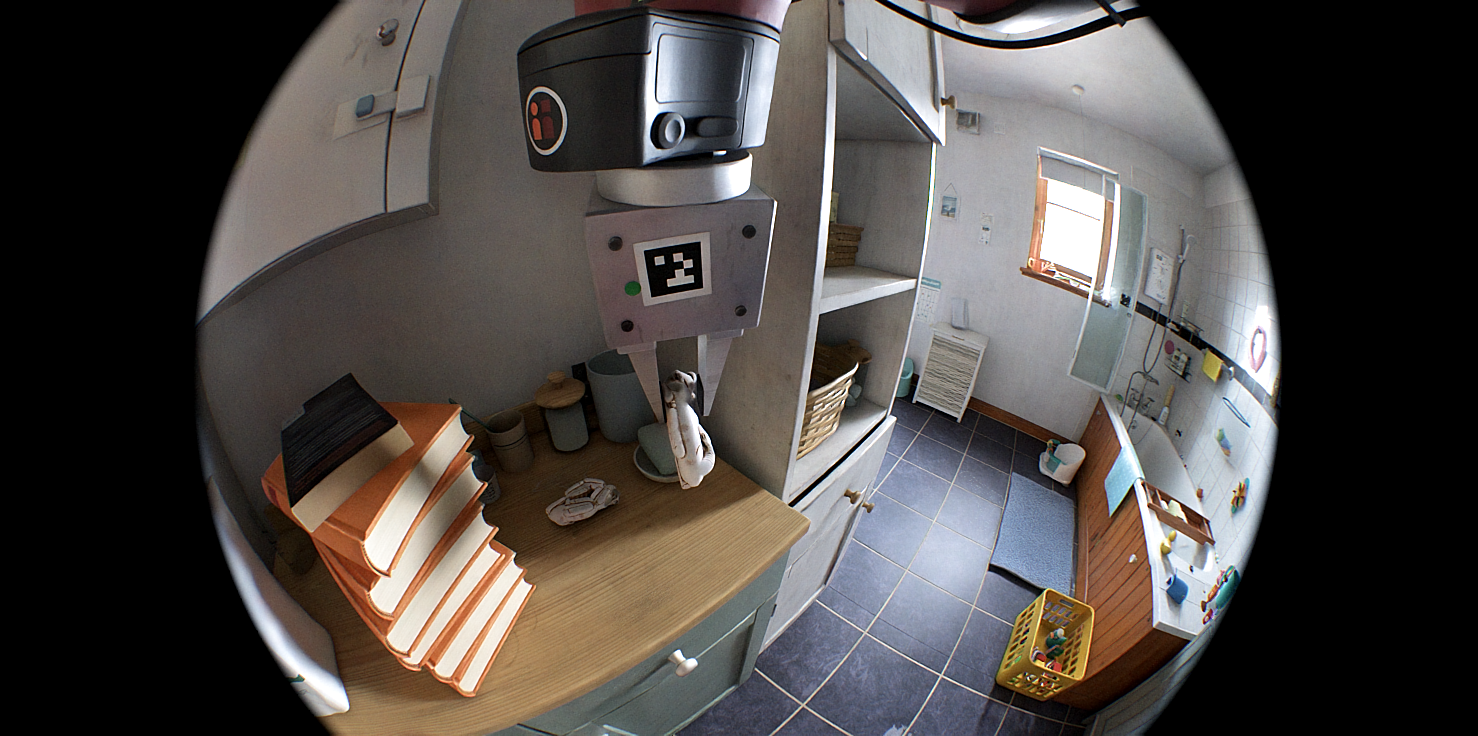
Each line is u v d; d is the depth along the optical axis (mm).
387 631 79
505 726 121
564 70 58
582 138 74
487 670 156
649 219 123
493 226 345
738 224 136
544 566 280
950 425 2049
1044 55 612
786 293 345
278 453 127
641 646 222
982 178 1695
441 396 358
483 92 246
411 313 296
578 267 459
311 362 182
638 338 165
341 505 89
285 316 130
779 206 317
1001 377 2025
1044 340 1710
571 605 247
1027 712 387
